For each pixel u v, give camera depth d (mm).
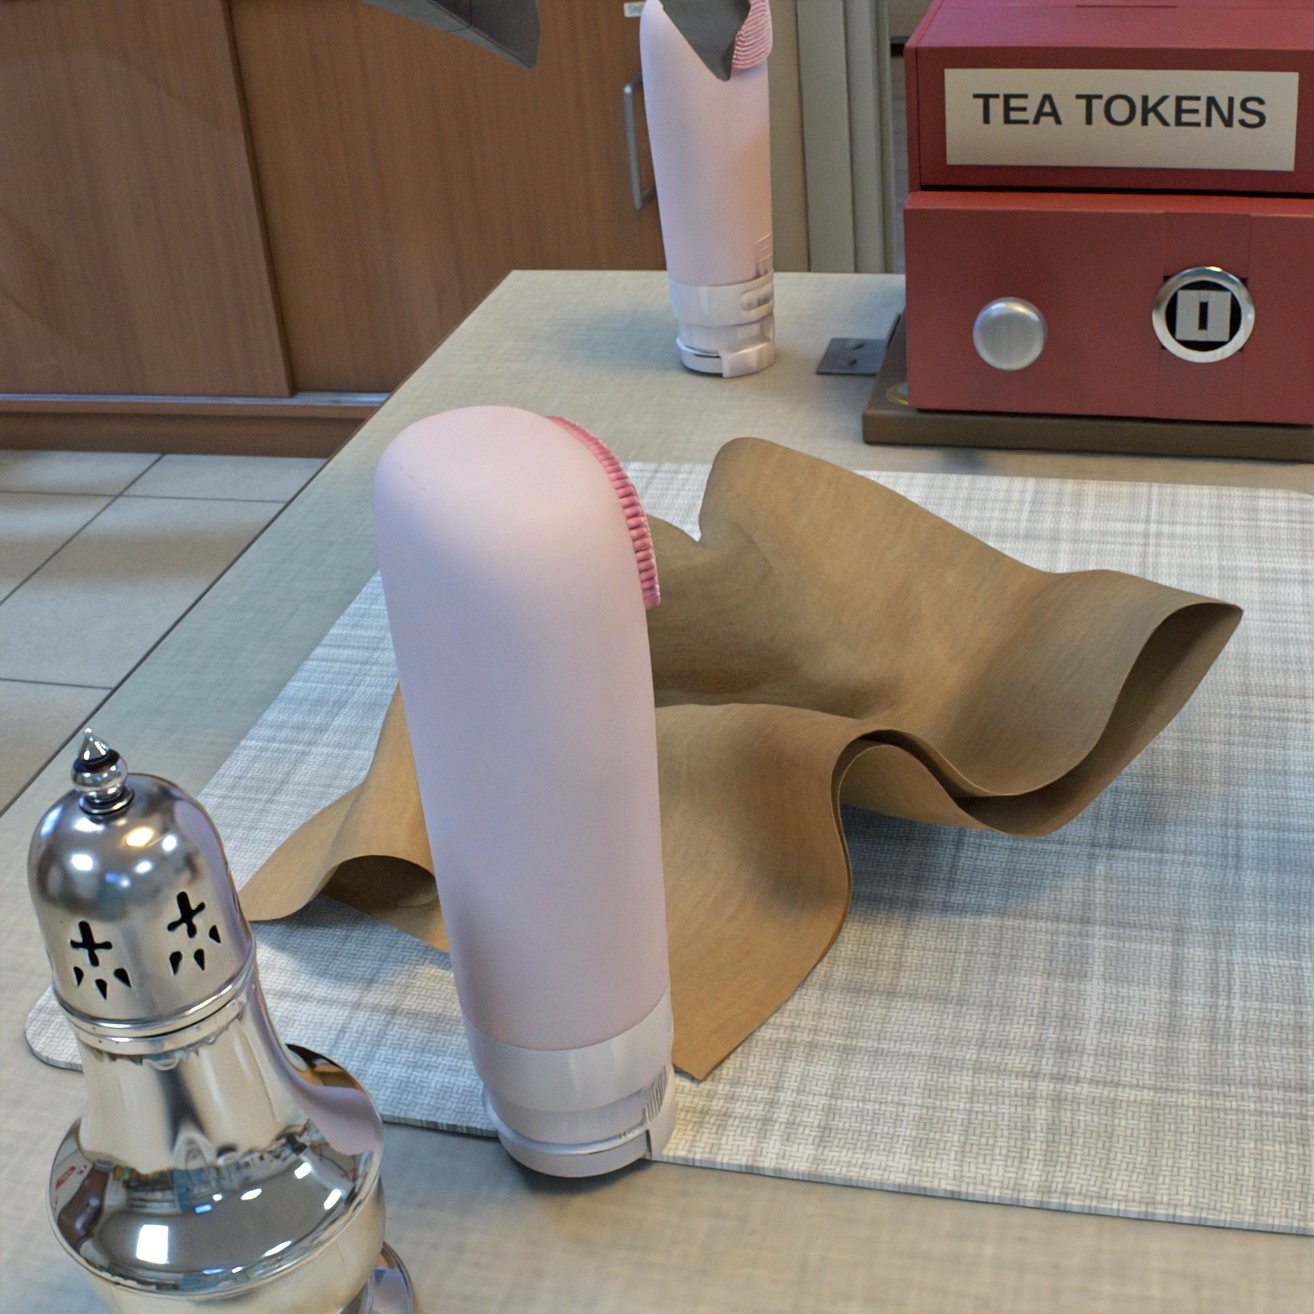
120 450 2569
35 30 2268
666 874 400
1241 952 369
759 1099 346
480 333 726
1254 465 568
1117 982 365
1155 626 381
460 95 2194
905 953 380
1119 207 541
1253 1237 308
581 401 656
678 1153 336
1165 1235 310
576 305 744
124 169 2337
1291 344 544
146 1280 263
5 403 2567
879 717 449
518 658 264
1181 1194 315
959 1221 318
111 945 275
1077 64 538
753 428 623
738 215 631
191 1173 265
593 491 266
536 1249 321
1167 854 400
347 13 2178
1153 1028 353
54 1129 356
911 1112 340
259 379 2443
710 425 628
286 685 496
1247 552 515
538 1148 328
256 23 2214
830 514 464
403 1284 311
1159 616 384
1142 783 424
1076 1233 313
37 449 2608
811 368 665
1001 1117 336
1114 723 393
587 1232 324
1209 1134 327
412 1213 331
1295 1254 303
